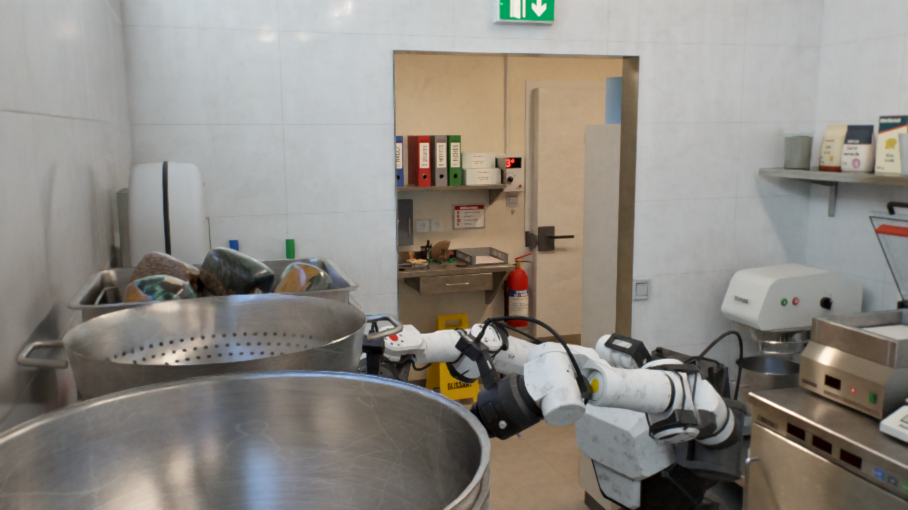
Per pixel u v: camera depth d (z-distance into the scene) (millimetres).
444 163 5047
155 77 2526
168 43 2523
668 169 3144
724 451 1548
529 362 1268
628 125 3118
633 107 3076
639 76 3044
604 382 1276
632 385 1290
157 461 505
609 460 1752
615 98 3462
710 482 1827
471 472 436
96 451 479
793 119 3287
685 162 3162
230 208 2655
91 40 1671
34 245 974
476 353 1291
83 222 1392
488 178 5205
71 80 1357
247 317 855
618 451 1716
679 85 3102
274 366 625
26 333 904
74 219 1295
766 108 3240
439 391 5520
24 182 940
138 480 496
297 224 2731
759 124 3241
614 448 1724
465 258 5243
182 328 832
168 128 2560
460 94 5314
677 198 3176
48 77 1141
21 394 865
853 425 2401
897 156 2756
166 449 509
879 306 3059
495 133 5431
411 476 495
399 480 500
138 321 800
